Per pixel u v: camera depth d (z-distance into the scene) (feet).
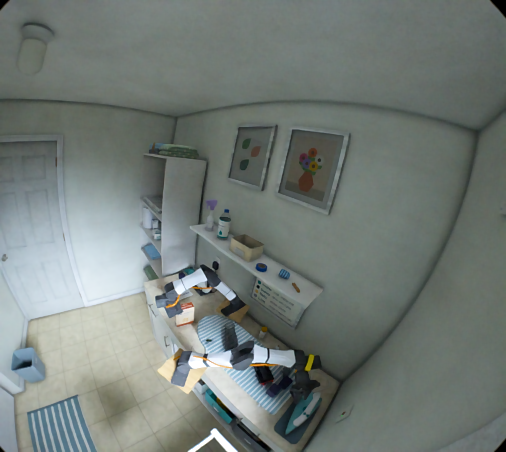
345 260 2.680
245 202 4.026
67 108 3.086
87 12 0.594
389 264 2.189
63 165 3.684
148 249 6.474
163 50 1.520
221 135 4.311
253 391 2.224
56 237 4.130
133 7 0.718
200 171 4.735
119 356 4.360
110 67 1.764
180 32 1.186
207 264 5.406
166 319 3.620
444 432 0.285
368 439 0.768
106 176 4.929
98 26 0.827
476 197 1.043
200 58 1.760
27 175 2.876
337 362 2.826
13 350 2.058
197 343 3.261
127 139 4.967
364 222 2.413
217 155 4.498
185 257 5.489
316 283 3.079
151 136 5.554
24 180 2.844
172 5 0.784
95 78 2.041
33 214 3.332
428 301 1.467
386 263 2.221
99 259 5.635
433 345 0.931
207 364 2.076
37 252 3.663
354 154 2.359
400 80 1.153
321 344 3.070
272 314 3.791
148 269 6.856
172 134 6.106
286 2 0.722
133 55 1.546
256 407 2.188
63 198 3.982
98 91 2.715
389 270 2.191
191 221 5.169
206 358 2.099
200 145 4.985
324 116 2.551
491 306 0.495
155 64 1.879
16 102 1.851
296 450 1.489
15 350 2.020
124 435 2.233
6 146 2.093
